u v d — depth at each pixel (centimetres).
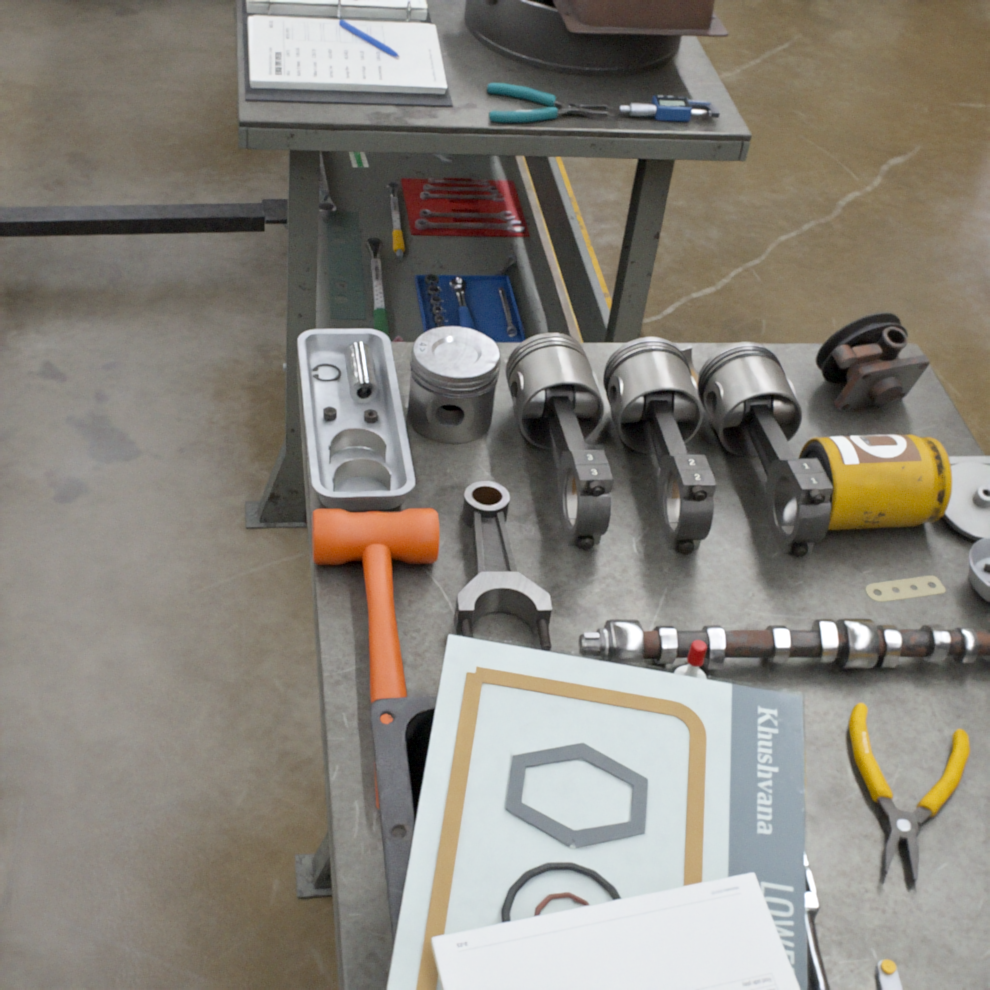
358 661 129.2
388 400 155.5
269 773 223.4
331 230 297.5
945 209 381.9
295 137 205.4
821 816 121.4
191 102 384.6
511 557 137.7
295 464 257.0
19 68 389.3
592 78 224.0
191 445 279.8
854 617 139.8
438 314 274.3
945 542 149.5
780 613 139.2
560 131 210.5
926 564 146.7
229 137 372.4
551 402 151.9
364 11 231.0
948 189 390.5
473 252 296.8
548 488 149.7
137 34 412.0
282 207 323.0
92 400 287.0
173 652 239.9
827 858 118.3
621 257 243.6
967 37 471.3
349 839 115.0
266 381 297.3
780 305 338.6
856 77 439.1
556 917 92.0
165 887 206.6
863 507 144.2
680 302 335.2
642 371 152.0
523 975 89.3
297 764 225.2
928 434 163.3
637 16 213.7
